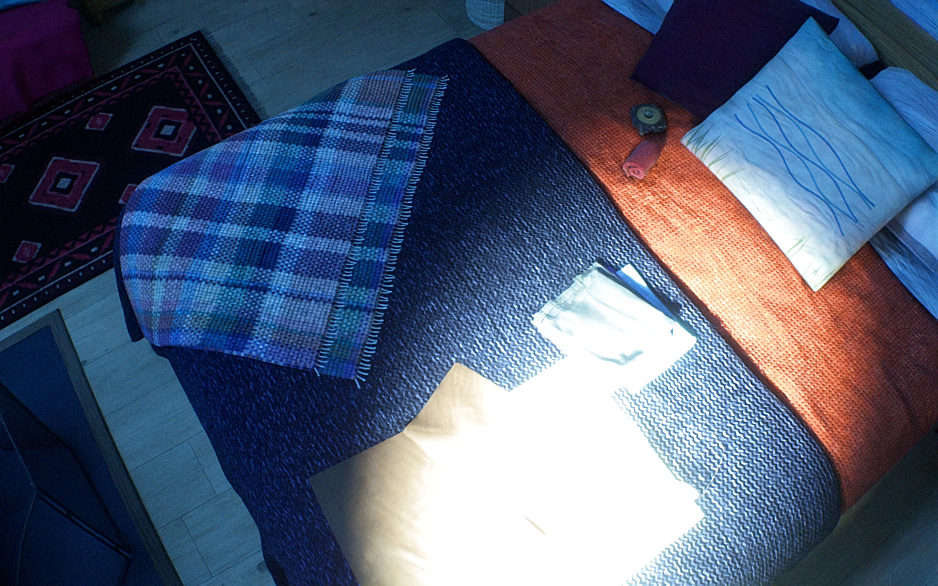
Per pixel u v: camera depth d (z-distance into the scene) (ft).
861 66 6.436
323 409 4.941
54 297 7.695
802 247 5.436
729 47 5.827
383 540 4.506
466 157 6.020
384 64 9.496
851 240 5.287
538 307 5.345
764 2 5.655
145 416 7.074
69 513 5.289
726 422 4.917
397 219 5.677
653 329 5.130
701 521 4.578
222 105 9.104
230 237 5.576
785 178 5.409
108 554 6.338
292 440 4.828
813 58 5.323
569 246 5.606
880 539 6.491
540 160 6.006
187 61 9.529
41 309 7.649
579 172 5.941
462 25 9.894
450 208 5.766
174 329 5.267
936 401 5.133
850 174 5.203
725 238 5.694
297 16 9.991
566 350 5.129
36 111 9.113
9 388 7.133
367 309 5.290
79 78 8.950
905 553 6.406
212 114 9.037
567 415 4.939
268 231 5.606
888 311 5.405
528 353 5.165
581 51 6.717
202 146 8.775
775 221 5.502
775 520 4.589
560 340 5.164
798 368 5.163
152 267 5.509
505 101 6.317
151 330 5.478
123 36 9.859
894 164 5.095
